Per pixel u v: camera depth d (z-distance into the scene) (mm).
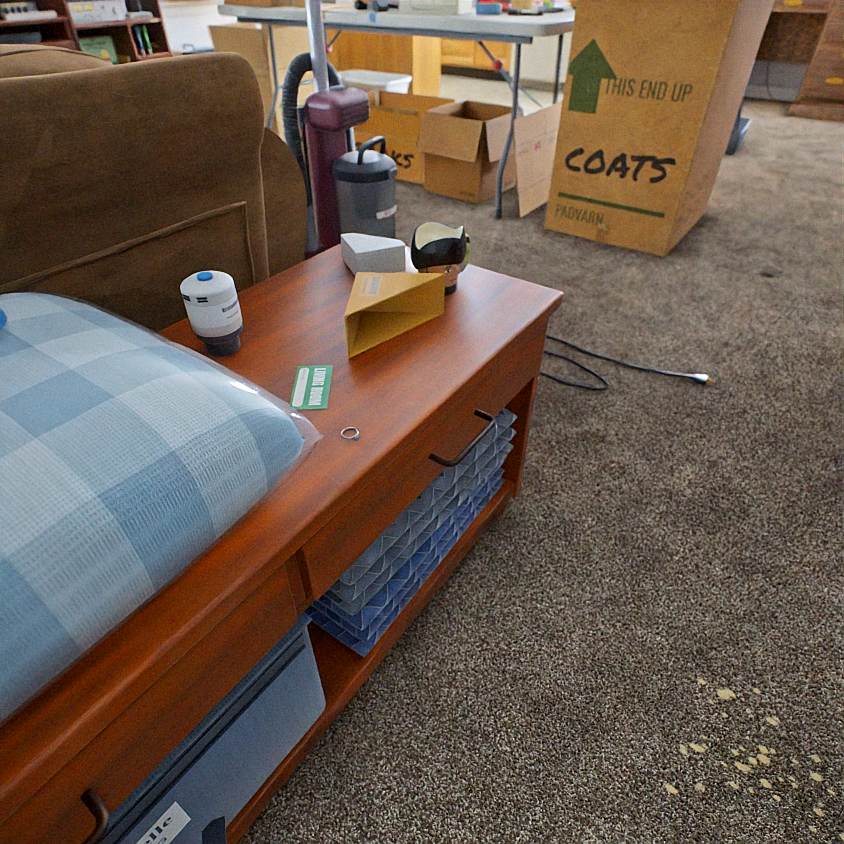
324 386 687
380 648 875
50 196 679
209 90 779
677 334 1771
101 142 690
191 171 827
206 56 777
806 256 2216
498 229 2451
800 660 956
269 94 3396
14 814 377
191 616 450
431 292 801
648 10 1829
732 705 900
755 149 3416
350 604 784
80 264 759
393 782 818
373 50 4021
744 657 966
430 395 674
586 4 1922
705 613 1030
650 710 893
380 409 654
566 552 1130
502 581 1080
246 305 850
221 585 472
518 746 860
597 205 2259
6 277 696
